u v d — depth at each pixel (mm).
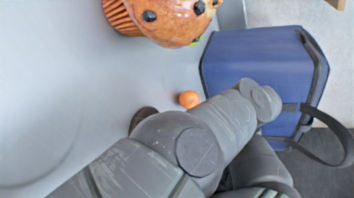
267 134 322
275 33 274
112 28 106
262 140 67
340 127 168
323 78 178
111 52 107
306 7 310
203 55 284
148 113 140
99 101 100
